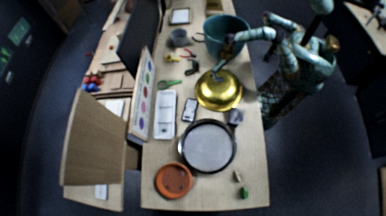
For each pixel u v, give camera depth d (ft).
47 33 6.746
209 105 3.060
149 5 3.503
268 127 4.932
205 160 2.758
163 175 2.690
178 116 3.114
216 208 2.414
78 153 1.377
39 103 6.457
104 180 1.771
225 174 2.638
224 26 3.431
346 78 5.715
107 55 3.946
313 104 5.511
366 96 4.780
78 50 7.682
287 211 4.129
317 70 2.262
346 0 5.095
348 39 5.152
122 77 3.679
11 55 4.536
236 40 2.028
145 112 2.893
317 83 2.539
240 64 3.515
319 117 5.282
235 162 2.707
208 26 3.287
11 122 4.733
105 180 1.793
